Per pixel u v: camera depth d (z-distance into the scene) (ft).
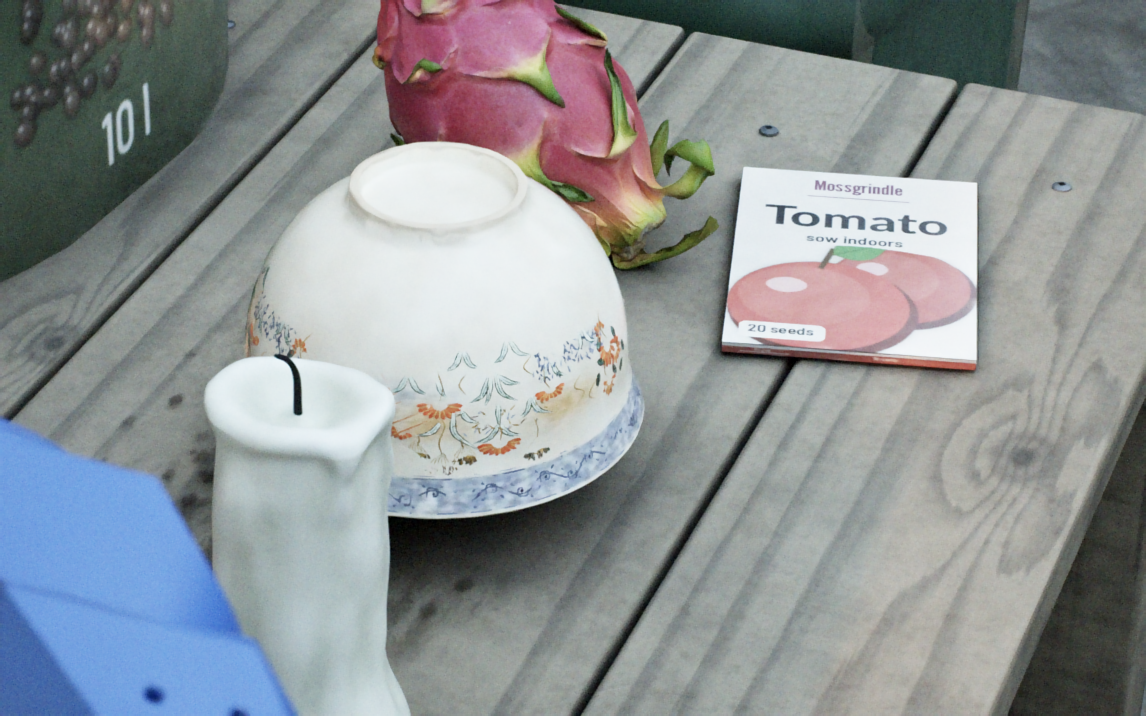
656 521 3.232
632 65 4.032
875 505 3.261
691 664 3.041
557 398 3.081
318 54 4.035
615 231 3.590
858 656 3.058
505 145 3.527
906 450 3.344
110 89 3.638
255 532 2.707
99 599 1.302
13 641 1.304
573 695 3.003
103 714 1.271
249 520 2.701
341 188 3.158
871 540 3.212
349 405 2.720
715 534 3.214
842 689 3.016
